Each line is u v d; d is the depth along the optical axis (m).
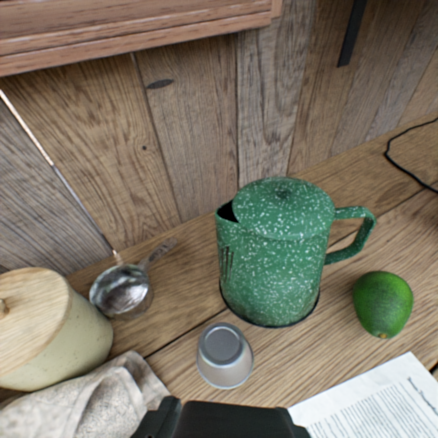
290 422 0.132
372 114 0.634
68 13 0.224
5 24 0.209
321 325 0.360
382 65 0.530
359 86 0.535
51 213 0.361
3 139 0.276
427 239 0.454
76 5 0.223
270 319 0.345
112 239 0.454
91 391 0.264
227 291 0.364
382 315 0.313
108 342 0.346
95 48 0.224
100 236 0.435
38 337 0.240
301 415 0.290
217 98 0.379
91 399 0.274
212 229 0.504
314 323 0.363
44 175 0.323
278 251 0.248
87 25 0.236
